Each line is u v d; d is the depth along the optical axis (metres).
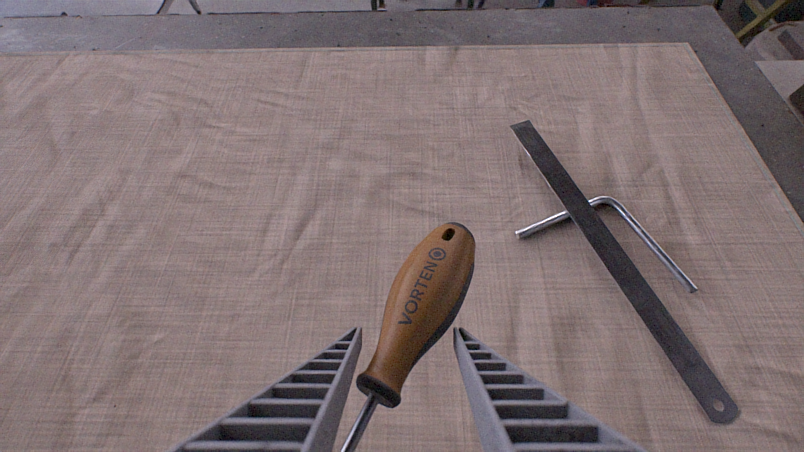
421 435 0.244
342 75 0.436
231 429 0.078
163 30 0.495
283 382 0.099
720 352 0.267
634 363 0.264
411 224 0.328
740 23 2.023
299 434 0.078
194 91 0.428
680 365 0.260
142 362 0.273
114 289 0.303
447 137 0.381
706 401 0.249
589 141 0.373
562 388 0.257
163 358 0.274
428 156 0.368
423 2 2.208
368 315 0.287
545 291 0.293
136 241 0.326
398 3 2.209
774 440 0.238
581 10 0.496
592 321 0.280
